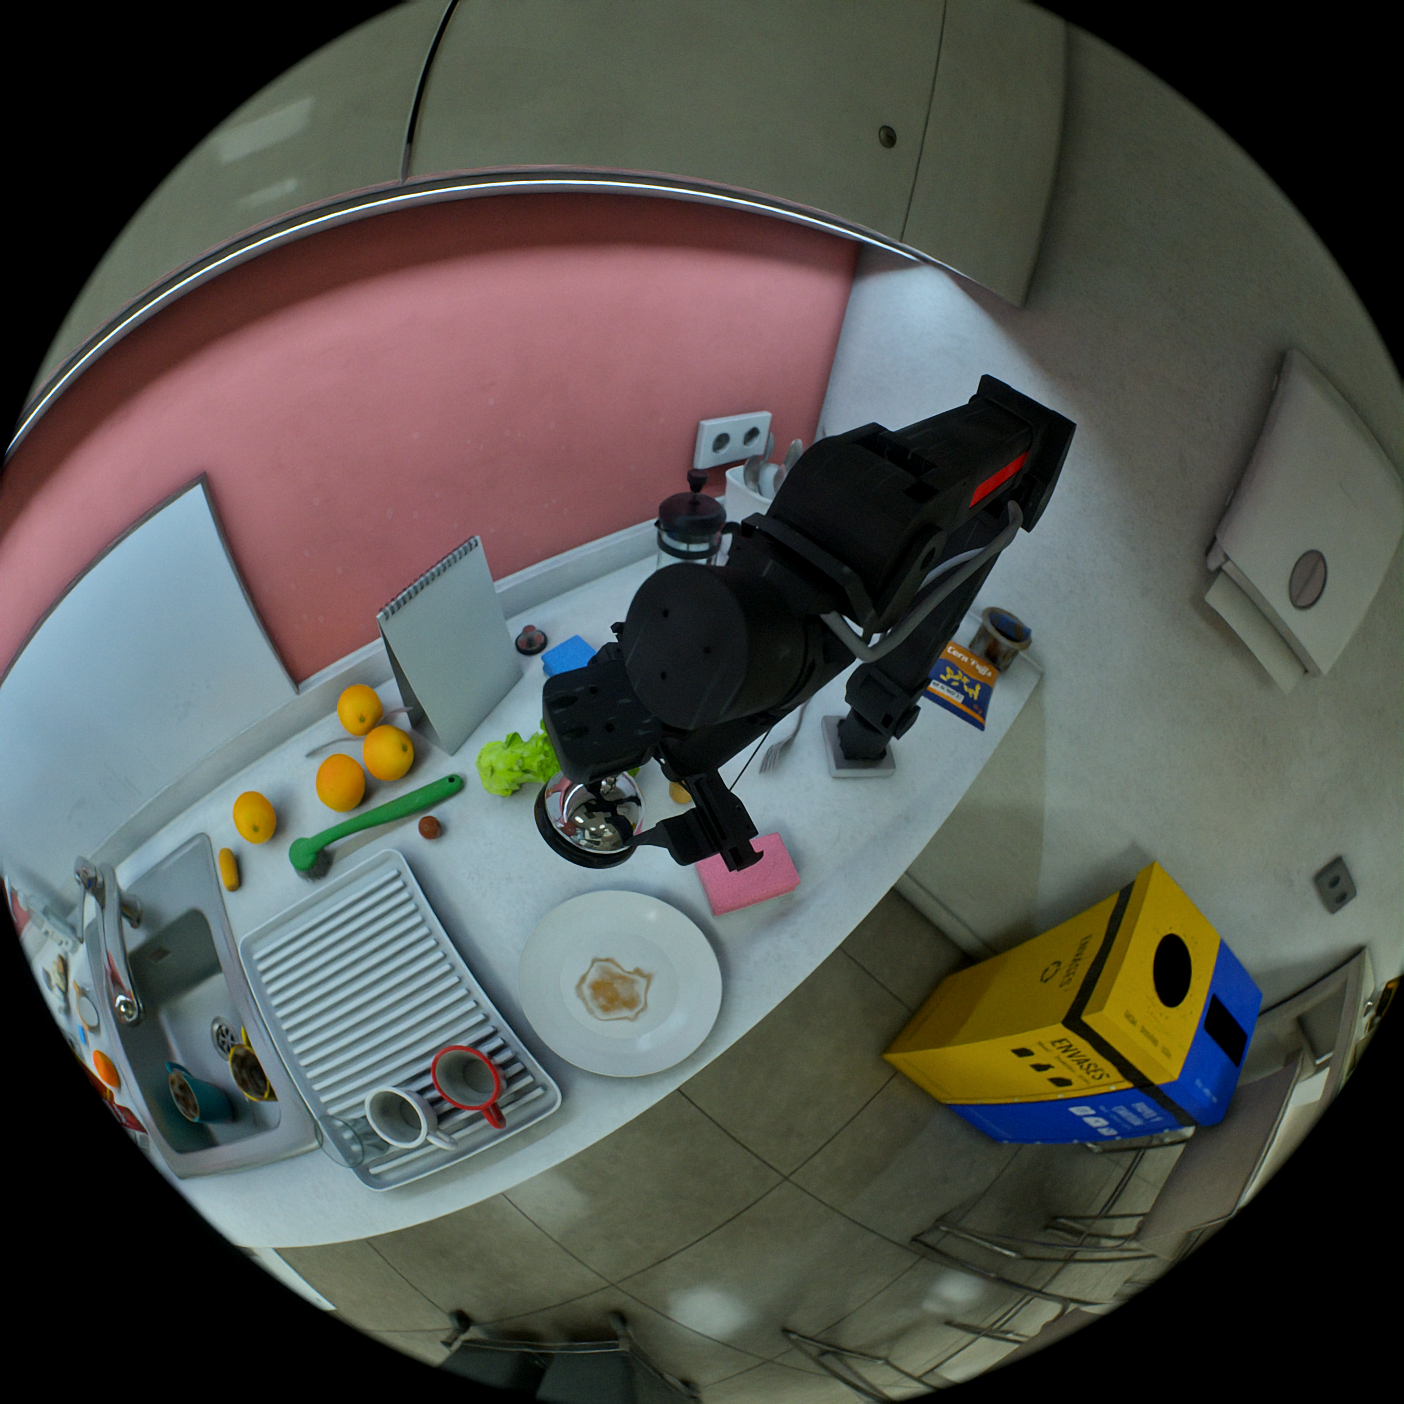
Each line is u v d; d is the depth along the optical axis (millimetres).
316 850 400
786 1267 565
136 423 151
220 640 360
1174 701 608
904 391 767
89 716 200
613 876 494
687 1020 395
